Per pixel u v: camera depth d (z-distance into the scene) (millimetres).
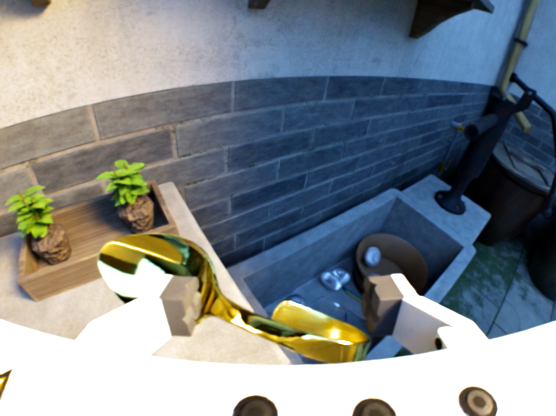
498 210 1349
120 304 277
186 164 494
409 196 1132
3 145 267
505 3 940
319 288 1014
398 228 1144
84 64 289
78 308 260
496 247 1554
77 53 275
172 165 476
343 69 591
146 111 387
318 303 960
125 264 113
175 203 430
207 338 265
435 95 977
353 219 951
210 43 383
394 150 1014
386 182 1149
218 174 560
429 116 1052
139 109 378
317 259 951
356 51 579
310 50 504
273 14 411
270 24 421
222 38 389
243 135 537
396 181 1223
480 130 685
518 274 1364
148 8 297
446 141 1408
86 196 397
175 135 447
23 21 208
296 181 737
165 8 311
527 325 1066
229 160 554
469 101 1312
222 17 367
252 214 705
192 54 377
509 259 1468
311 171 754
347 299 984
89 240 332
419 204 1095
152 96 379
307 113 609
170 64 366
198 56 385
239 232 720
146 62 342
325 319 110
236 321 87
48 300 257
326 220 997
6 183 294
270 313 863
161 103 395
